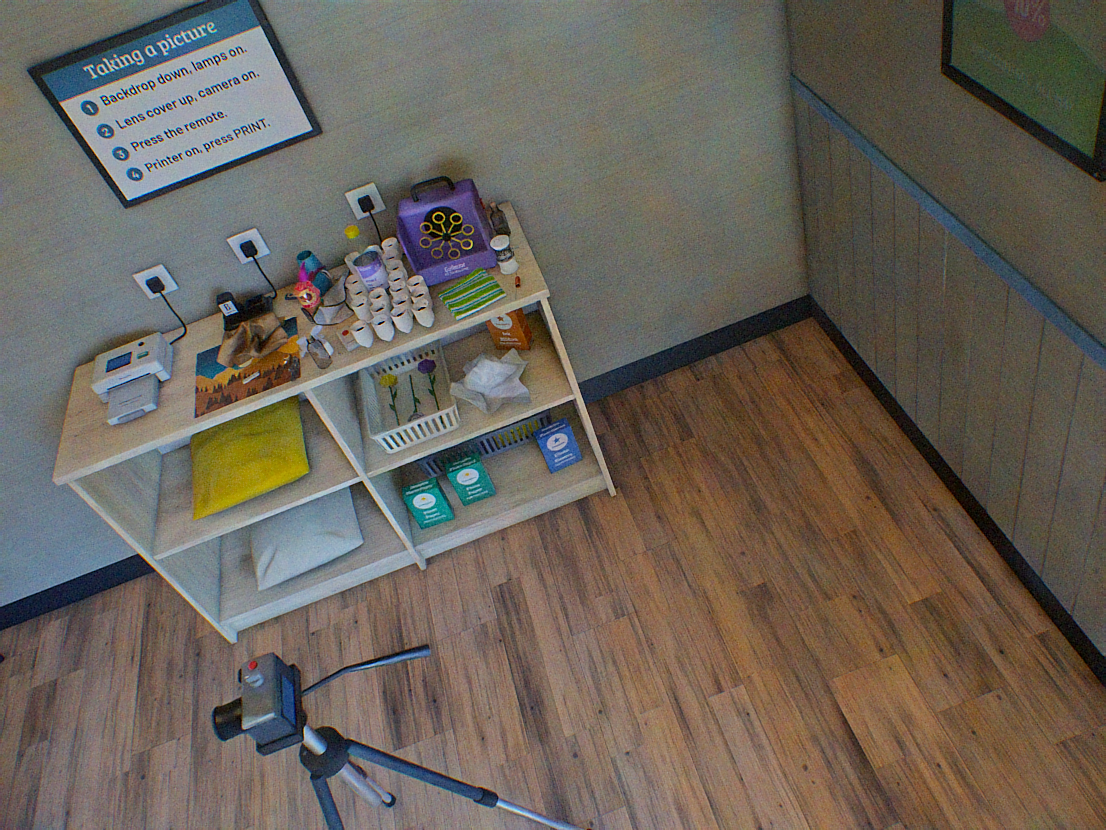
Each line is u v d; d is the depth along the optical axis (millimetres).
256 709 1450
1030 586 2315
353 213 2521
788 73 2583
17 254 2356
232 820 2470
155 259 2460
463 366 2778
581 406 2602
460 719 2498
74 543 3032
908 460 2695
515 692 2511
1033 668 2196
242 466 2588
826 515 2639
